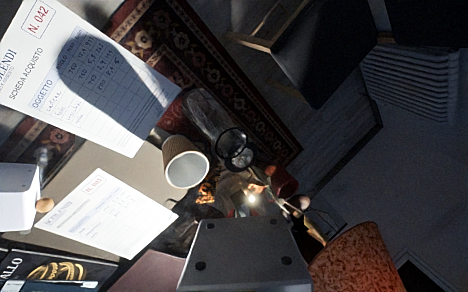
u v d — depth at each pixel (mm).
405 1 871
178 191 727
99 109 500
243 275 123
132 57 480
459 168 1820
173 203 742
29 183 446
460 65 1196
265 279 119
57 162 1239
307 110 1865
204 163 570
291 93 1345
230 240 160
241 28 1323
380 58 1409
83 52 440
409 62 1383
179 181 571
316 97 1154
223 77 1415
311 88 1108
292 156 2050
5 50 392
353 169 2304
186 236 1963
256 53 1438
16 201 425
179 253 1233
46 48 414
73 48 431
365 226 742
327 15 953
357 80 1949
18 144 1122
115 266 732
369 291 653
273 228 171
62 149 1218
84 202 588
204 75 1358
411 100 1495
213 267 132
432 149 1987
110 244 690
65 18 405
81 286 706
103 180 581
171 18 1145
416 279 1645
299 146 2025
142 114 545
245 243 154
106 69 470
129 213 665
